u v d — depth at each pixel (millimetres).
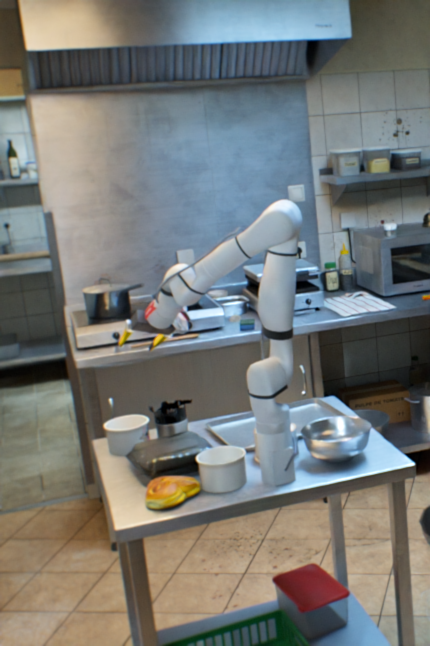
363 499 4390
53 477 4922
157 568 3852
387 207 4872
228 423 2910
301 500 2388
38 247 7073
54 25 3449
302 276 4307
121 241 4395
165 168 4402
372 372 5042
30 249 7055
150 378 3932
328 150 4686
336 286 4756
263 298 2276
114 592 3679
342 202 4773
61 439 5508
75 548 4083
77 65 4030
